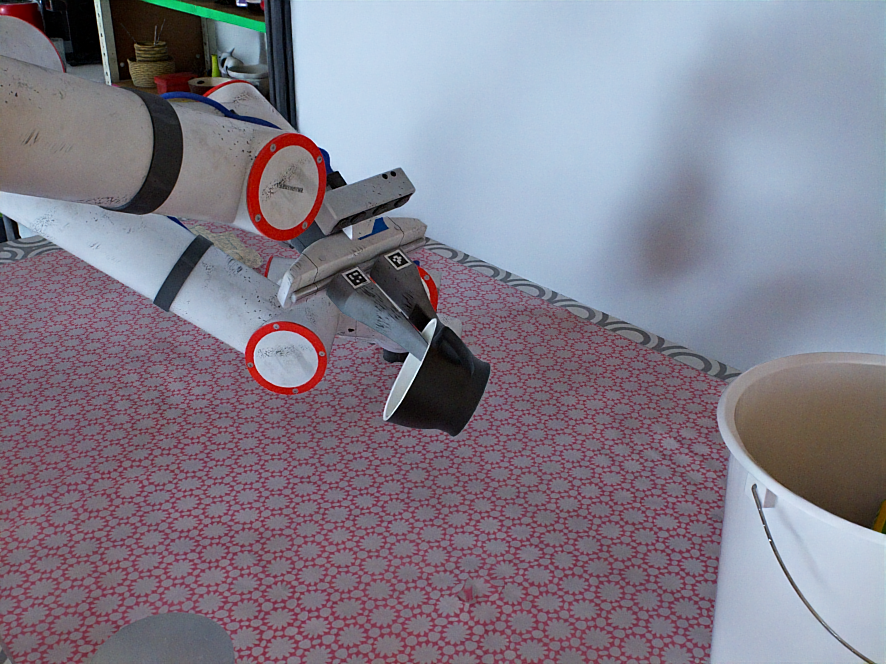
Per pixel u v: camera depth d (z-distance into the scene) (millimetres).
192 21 3232
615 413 1218
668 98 1287
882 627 631
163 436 1149
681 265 1354
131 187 577
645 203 1370
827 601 646
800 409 821
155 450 1117
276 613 883
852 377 813
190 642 579
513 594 909
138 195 584
